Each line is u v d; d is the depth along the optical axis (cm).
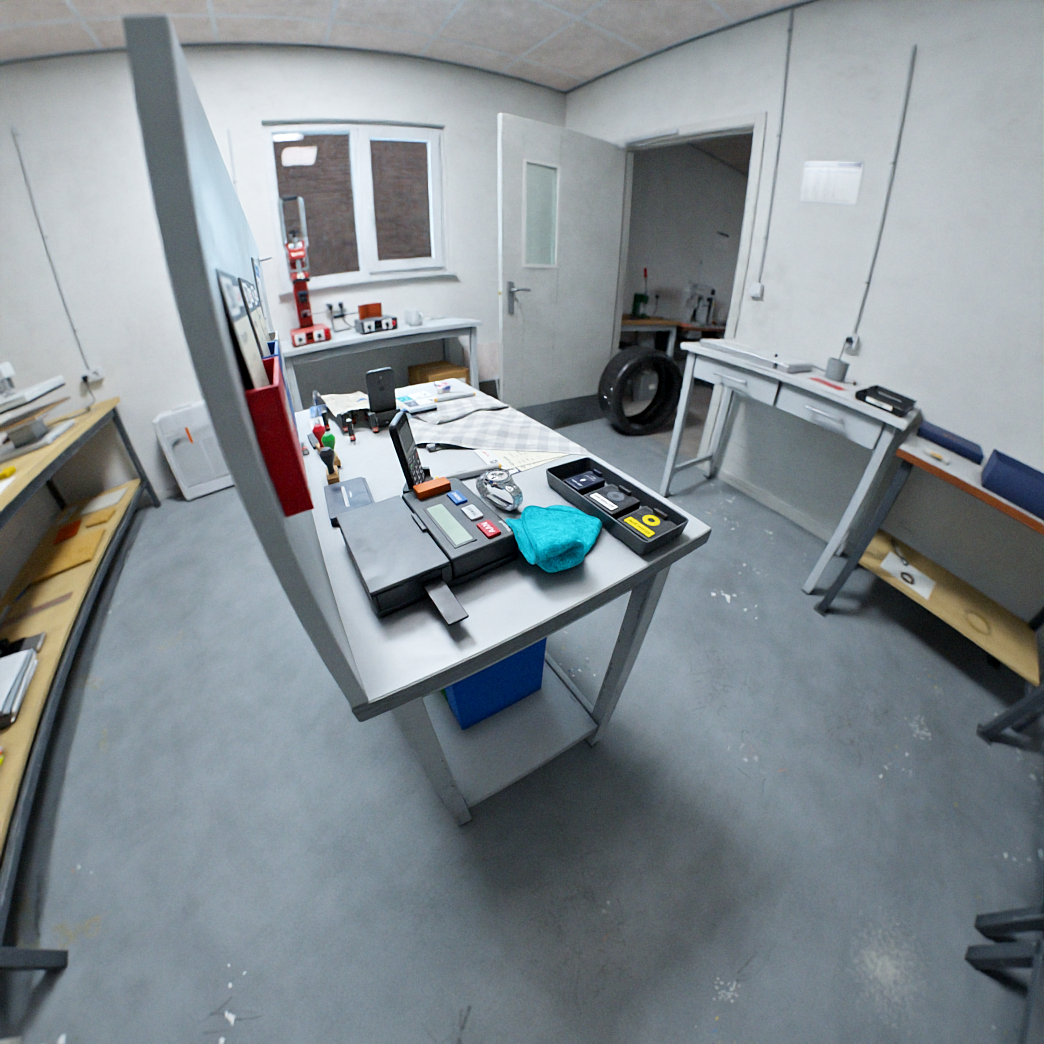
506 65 165.6
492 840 80.9
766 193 140.4
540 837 81.5
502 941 60.6
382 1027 43.5
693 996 47.4
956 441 97.6
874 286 119.0
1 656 75.6
